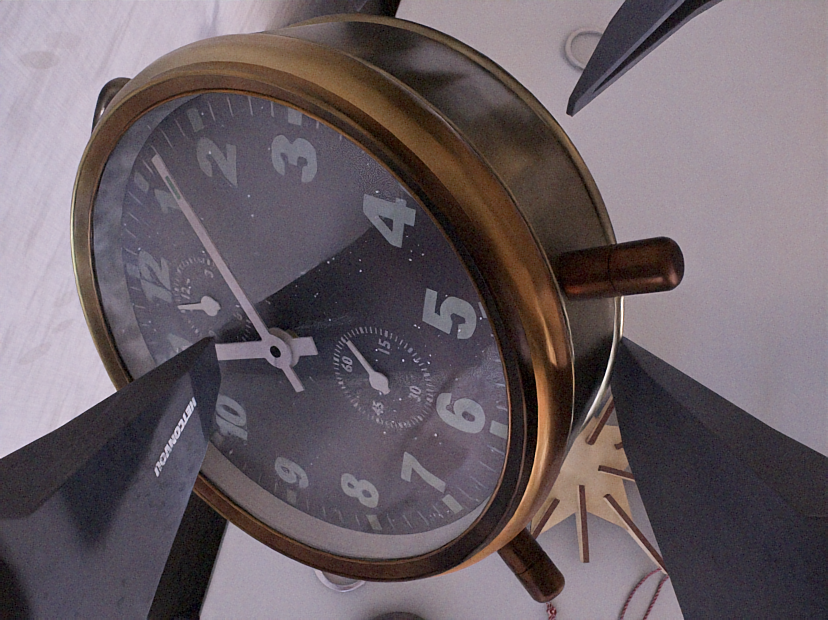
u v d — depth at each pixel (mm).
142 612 99
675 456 101
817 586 70
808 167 366
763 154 369
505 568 321
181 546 502
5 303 245
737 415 95
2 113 218
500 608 317
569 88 383
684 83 382
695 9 131
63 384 297
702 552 94
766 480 79
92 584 85
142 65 293
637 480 115
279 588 323
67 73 245
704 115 376
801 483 78
